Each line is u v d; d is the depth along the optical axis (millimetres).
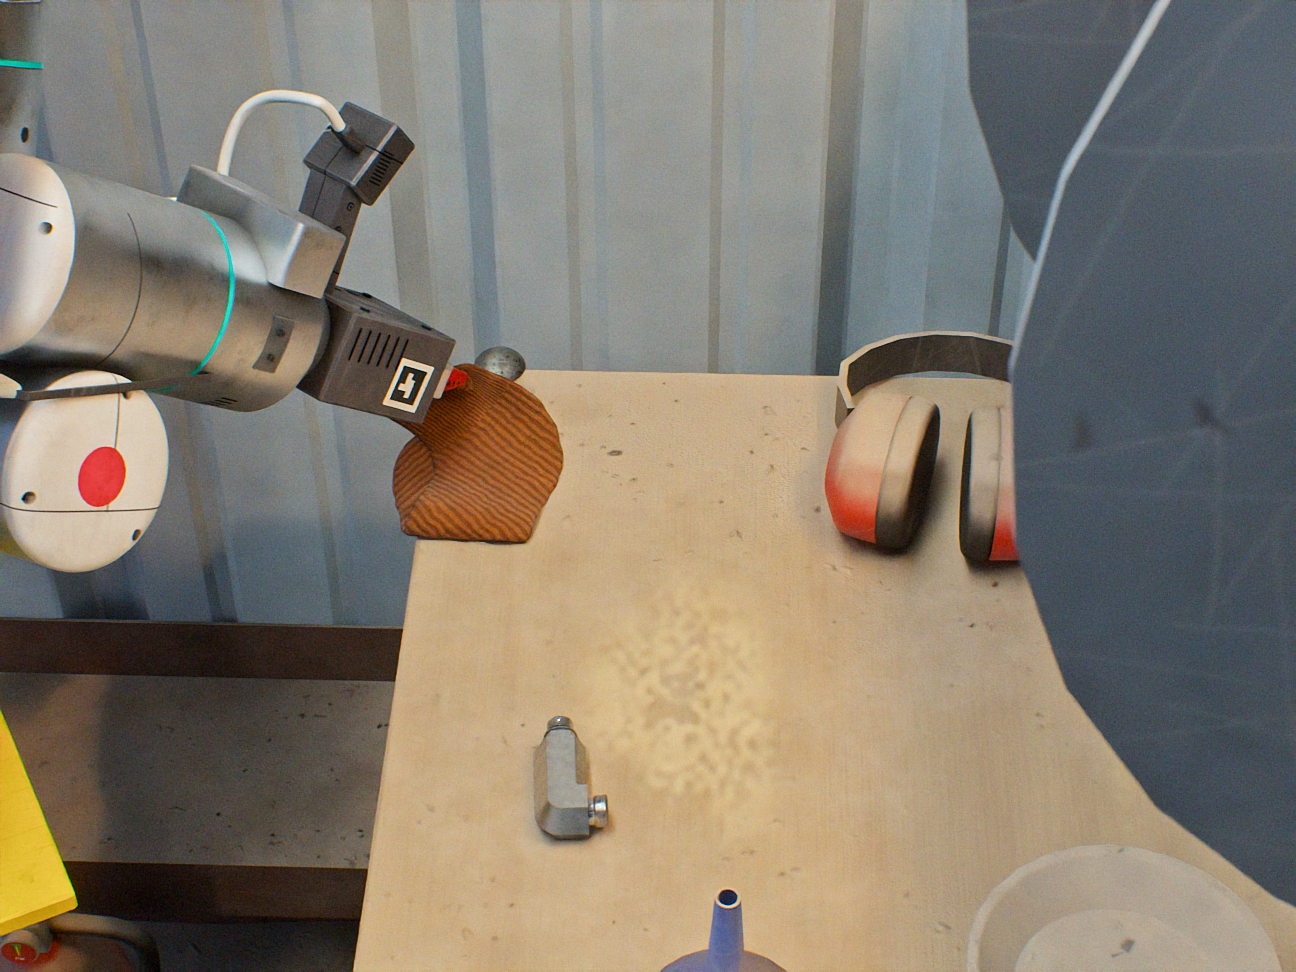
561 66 1662
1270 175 364
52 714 2065
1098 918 1231
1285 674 438
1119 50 506
